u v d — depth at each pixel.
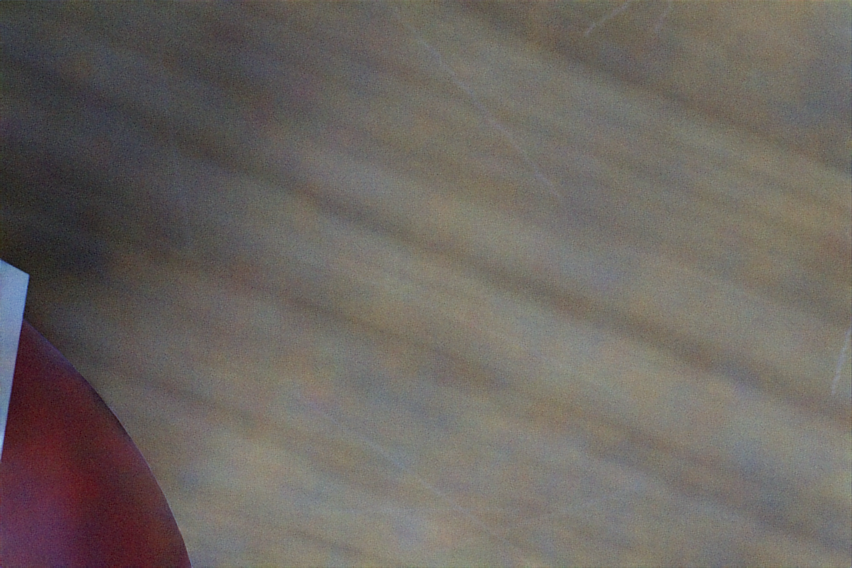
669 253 0.140
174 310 0.135
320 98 0.133
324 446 0.140
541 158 0.137
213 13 0.130
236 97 0.132
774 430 0.146
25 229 0.132
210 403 0.137
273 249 0.135
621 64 0.136
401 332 0.138
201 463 0.138
